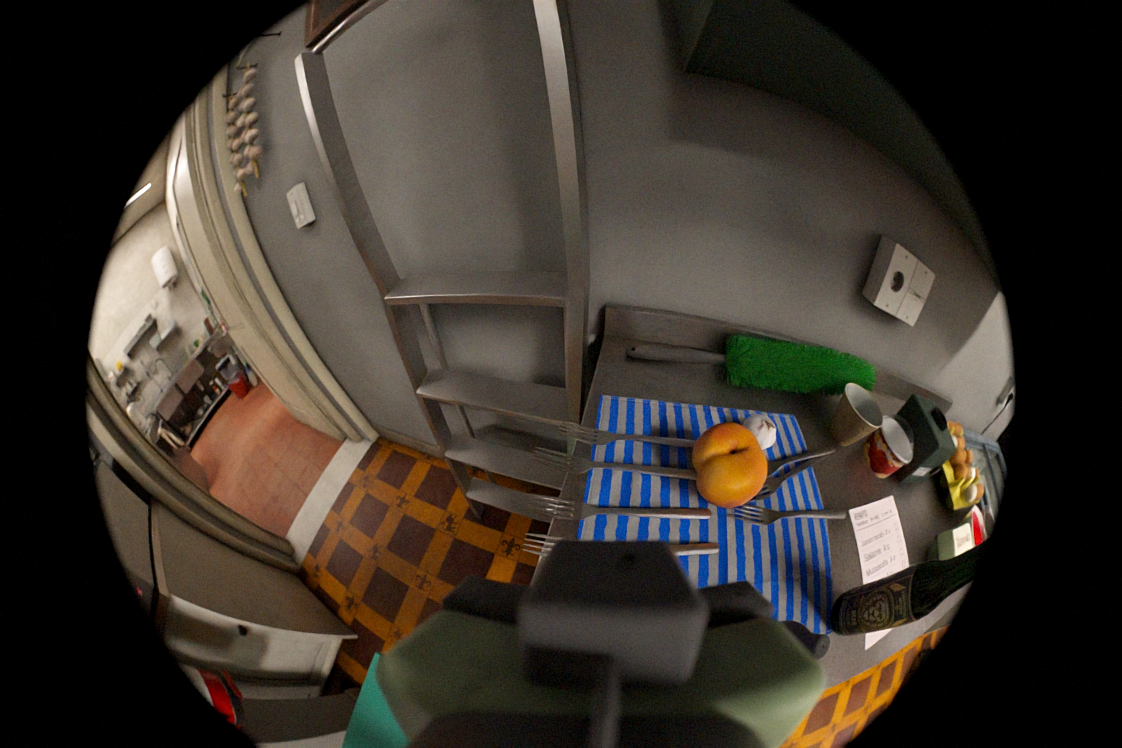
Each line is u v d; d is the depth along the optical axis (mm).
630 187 294
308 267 569
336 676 447
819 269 255
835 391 302
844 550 157
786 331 354
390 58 145
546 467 694
